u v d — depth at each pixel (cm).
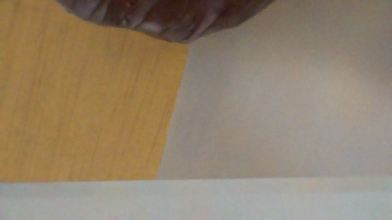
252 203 11.3
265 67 32.8
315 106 33.8
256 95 33.4
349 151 35.0
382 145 34.9
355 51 32.5
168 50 32.2
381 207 11.2
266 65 32.7
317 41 32.2
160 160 34.9
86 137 34.1
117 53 32.2
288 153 34.9
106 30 31.7
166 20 29.3
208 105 33.6
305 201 11.3
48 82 32.7
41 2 31.0
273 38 32.1
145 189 11.7
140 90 33.1
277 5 31.4
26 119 33.6
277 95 33.4
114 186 11.9
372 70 33.0
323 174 35.6
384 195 11.4
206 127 34.1
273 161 35.1
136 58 32.3
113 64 32.4
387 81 33.3
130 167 35.0
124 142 34.3
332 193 11.4
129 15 29.3
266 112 33.8
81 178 35.2
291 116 34.0
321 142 34.7
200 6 29.1
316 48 32.4
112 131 34.0
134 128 34.0
